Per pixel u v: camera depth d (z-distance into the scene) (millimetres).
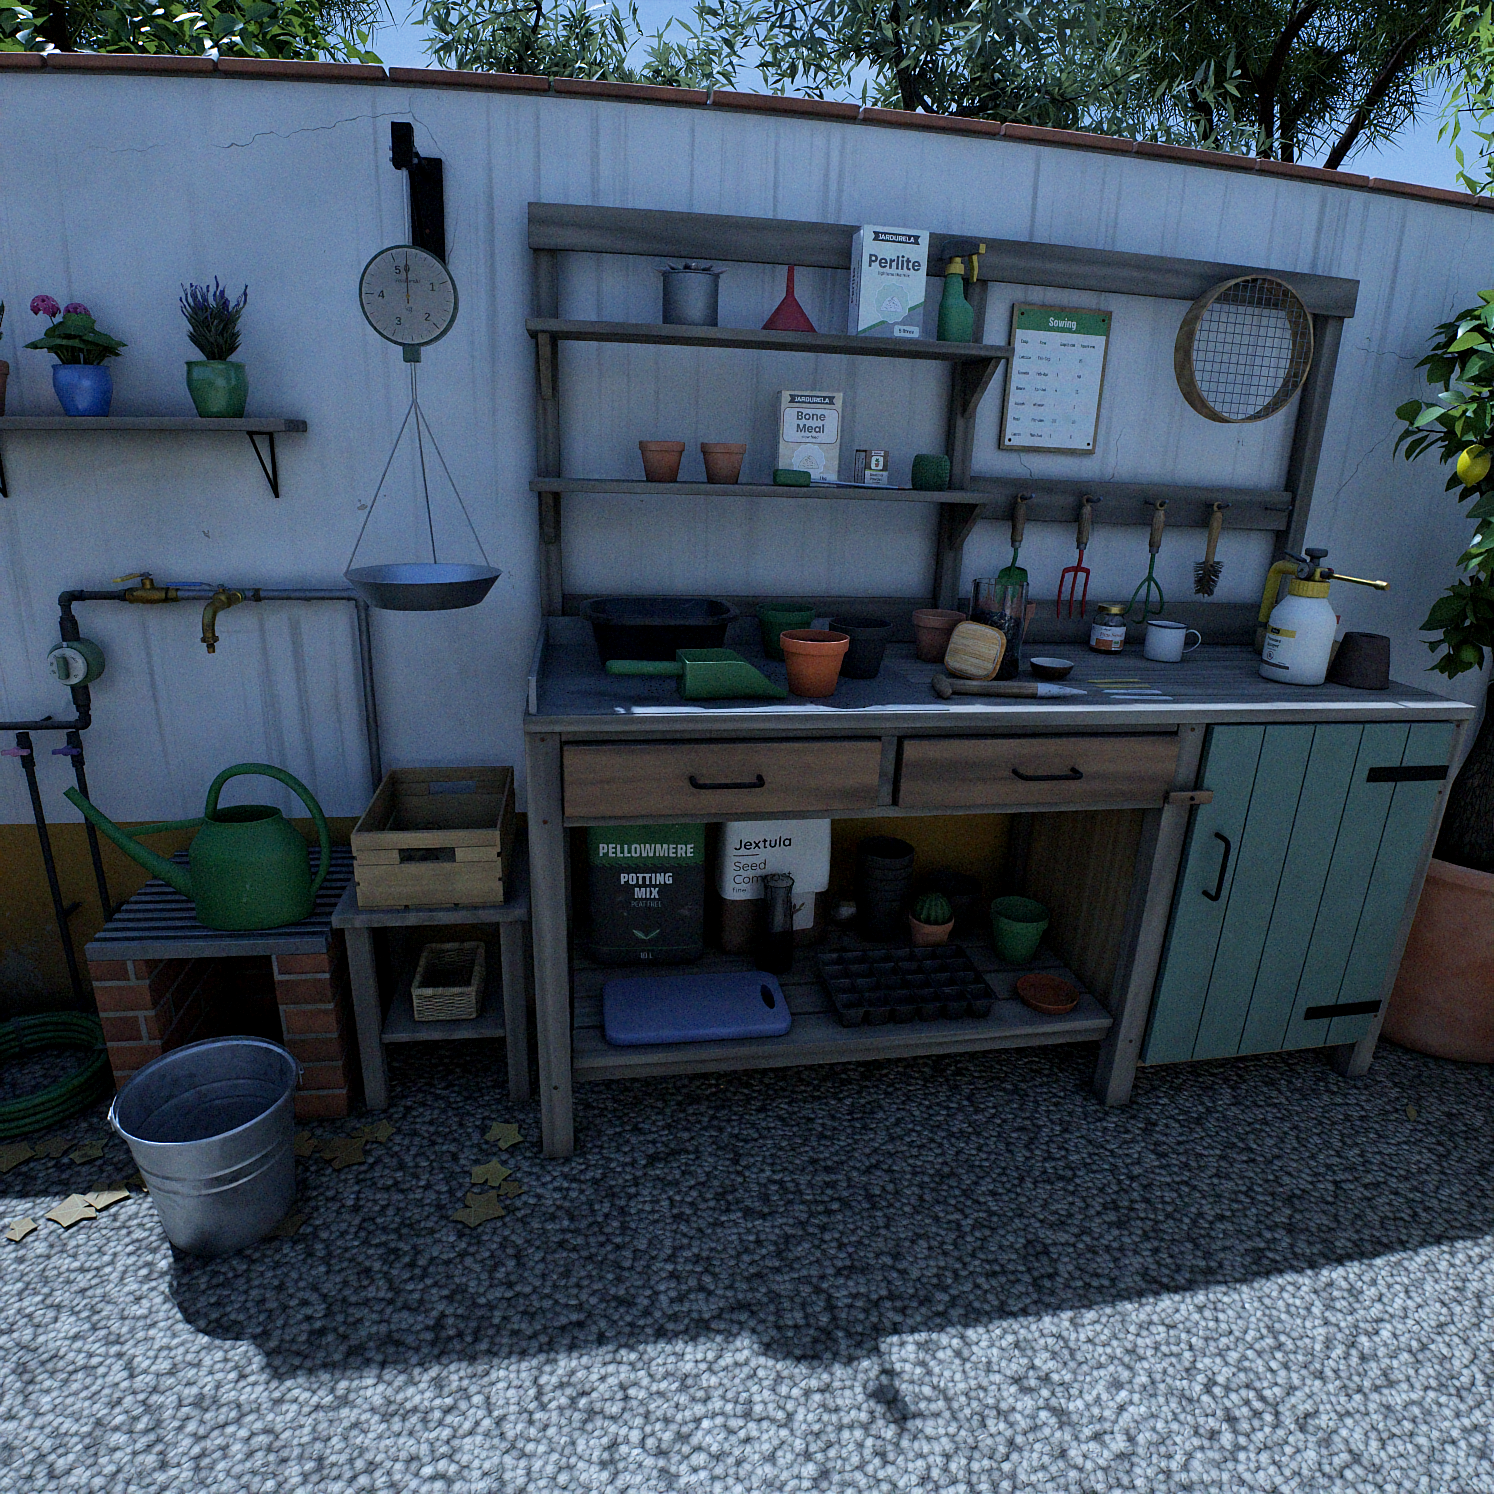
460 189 1705
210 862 1623
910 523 2045
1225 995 1824
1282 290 1900
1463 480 1805
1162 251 1949
